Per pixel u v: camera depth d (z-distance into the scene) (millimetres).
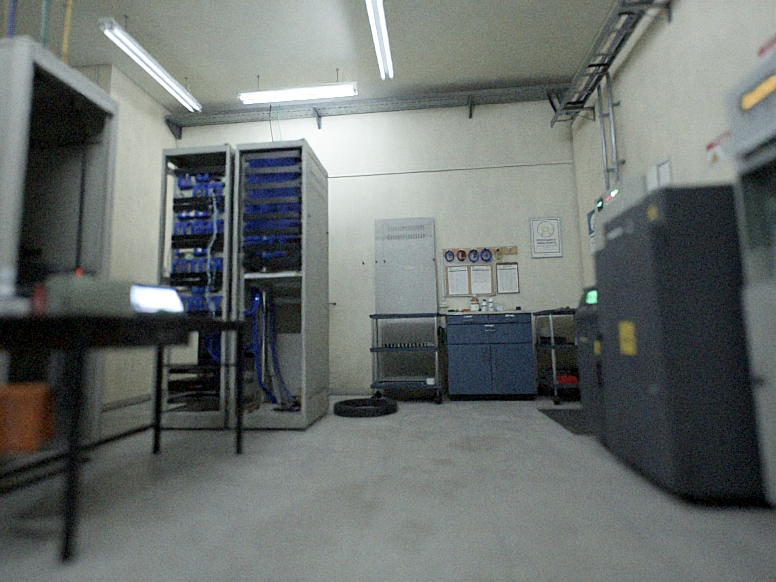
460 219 4514
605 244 2156
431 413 3338
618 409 1922
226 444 2520
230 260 3153
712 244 1568
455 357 3895
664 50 2710
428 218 4531
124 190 4112
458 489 1724
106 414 3604
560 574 1112
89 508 1612
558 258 4358
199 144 4946
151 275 4467
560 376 3779
